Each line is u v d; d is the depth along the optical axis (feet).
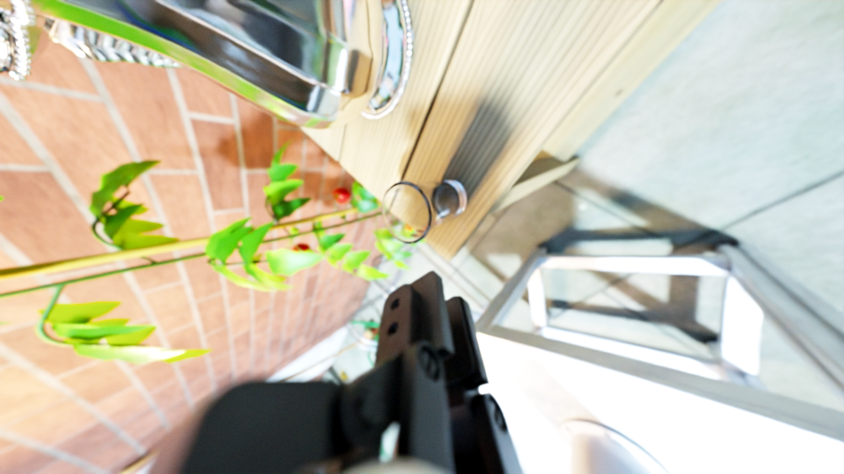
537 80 0.569
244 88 0.529
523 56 0.572
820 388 2.542
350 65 0.544
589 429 1.442
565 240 3.099
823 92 2.087
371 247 4.600
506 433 0.252
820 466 1.062
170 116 1.543
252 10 0.437
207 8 0.423
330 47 0.502
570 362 1.398
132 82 1.399
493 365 1.738
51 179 1.475
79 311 1.190
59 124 1.373
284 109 0.581
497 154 0.658
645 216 2.650
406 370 0.203
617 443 1.381
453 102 0.687
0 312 1.776
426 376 0.202
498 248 3.650
